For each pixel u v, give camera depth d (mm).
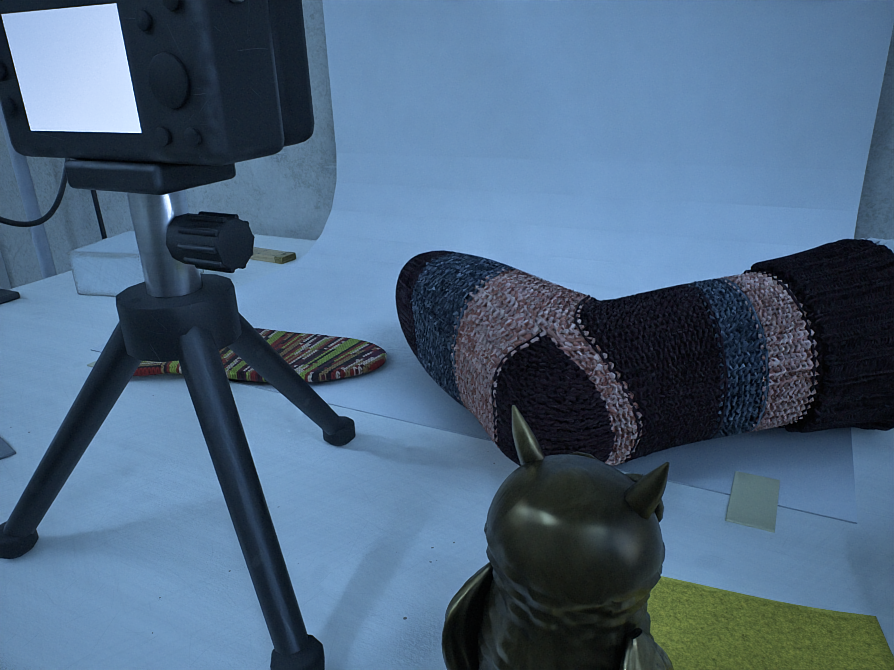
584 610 182
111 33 247
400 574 337
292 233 1008
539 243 773
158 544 365
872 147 649
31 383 557
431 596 323
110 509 395
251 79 254
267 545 283
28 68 274
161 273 299
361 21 818
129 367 321
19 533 352
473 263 468
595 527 180
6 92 286
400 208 863
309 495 401
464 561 344
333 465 429
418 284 480
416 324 487
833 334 377
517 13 733
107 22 246
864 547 343
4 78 283
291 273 815
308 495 401
